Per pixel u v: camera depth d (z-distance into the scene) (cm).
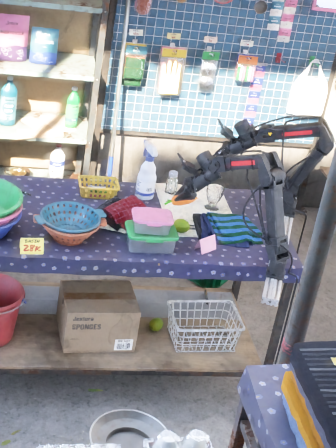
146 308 405.2
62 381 390.2
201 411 386.8
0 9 477.6
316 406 177.5
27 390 381.8
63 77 466.4
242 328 380.1
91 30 489.6
